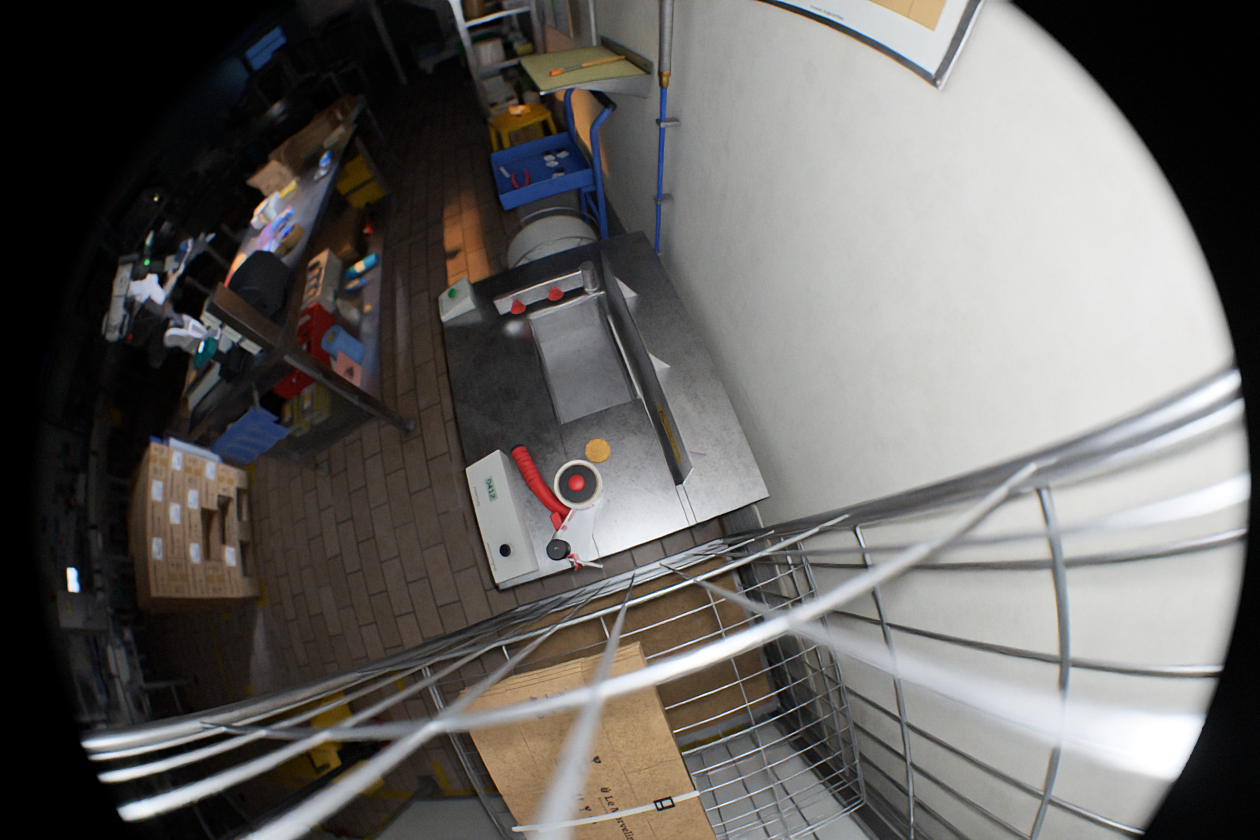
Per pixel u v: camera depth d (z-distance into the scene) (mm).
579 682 537
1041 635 201
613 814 486
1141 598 80
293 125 1843
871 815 509
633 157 810
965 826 264
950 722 350
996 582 268
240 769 67
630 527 757
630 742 518
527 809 490
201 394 676
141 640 1213
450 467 1524
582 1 400
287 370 870
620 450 785
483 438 793
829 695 686
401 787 1241
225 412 804
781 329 565
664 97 441
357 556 1454
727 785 895
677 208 728
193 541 970
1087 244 74
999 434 234
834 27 122
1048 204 89
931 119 134
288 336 735
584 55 501
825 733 877
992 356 215
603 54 500
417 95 2460
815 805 652
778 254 475
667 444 787
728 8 193
